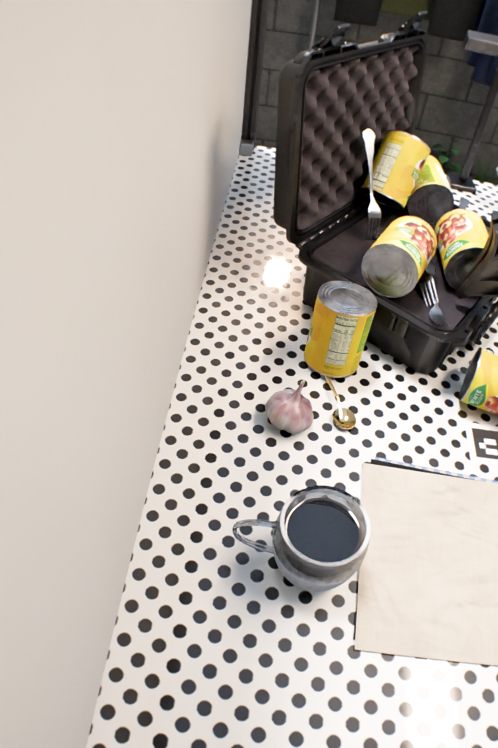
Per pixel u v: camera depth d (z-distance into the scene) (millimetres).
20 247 206
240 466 610
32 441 246
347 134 740
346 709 444
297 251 900
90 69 242
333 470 616
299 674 463
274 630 489
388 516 576
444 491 602
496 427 676
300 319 784
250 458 619
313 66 592
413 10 1936
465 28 1883
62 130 225
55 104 212
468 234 697
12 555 234
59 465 288
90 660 399
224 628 487
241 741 421
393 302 687
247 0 847
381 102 764
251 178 1063
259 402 675
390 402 691
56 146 222
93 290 308
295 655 474
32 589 263
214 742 419
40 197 216
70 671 345
